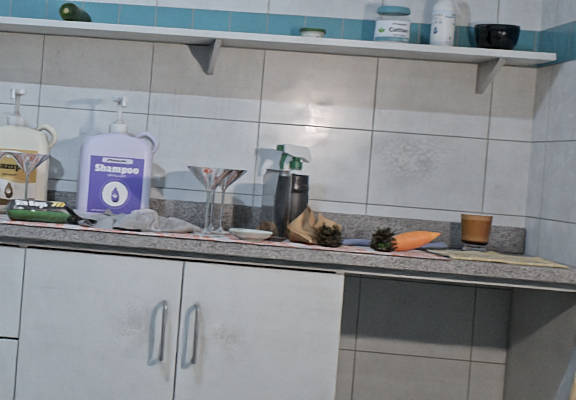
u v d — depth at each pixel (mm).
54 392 2744
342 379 3220
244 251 2689
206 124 3251
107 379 2735
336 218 3199
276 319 2705
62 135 3283
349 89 3221
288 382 2702
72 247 2760
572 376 2742
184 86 3257
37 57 3289
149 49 3265
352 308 3218
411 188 3207
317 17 3229
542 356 2929
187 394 2720
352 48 3063
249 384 2709
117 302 2734
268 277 2706
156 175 3262
